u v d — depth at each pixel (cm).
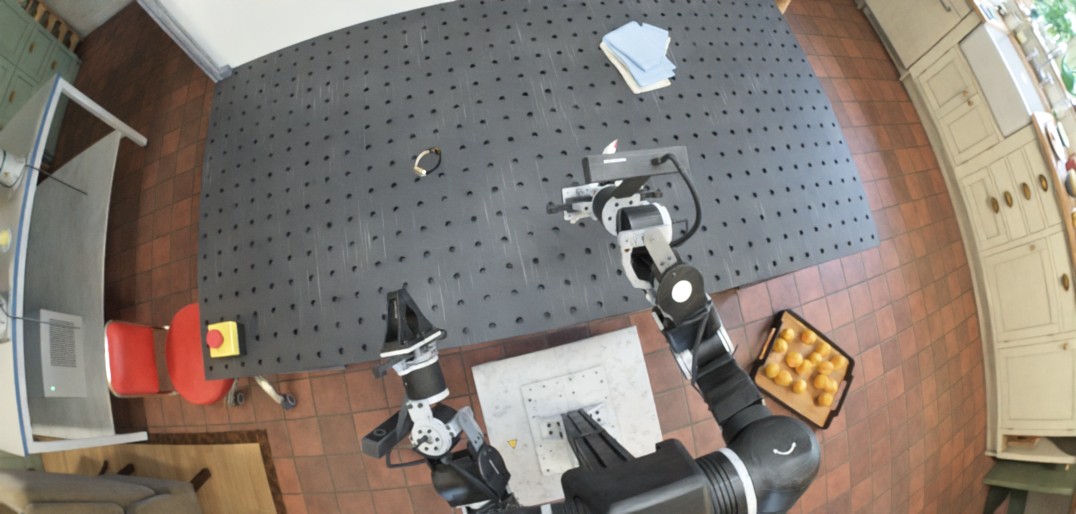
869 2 186.2
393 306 53.8
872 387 150.1
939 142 171.5
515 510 37.3
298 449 146.7
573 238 82.9
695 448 147.5
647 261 52.5
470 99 89.6
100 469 136.7
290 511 140.4
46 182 150.6
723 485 34.9
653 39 92.7
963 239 165.3
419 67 91.6
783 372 146.9
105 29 207.8
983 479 130.6
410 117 90.0
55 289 135.7
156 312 157.5
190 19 70.8
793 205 84.8
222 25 77.7
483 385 108.0
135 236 165.9
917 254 163.9
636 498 32.5
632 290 80.8
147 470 139.7
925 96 169.6
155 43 196.4
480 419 150.7
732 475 35.3
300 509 140.9
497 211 84.1
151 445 142.9
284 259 82.1
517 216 83.9
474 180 85.5
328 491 143.2
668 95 90.1
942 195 171.9
